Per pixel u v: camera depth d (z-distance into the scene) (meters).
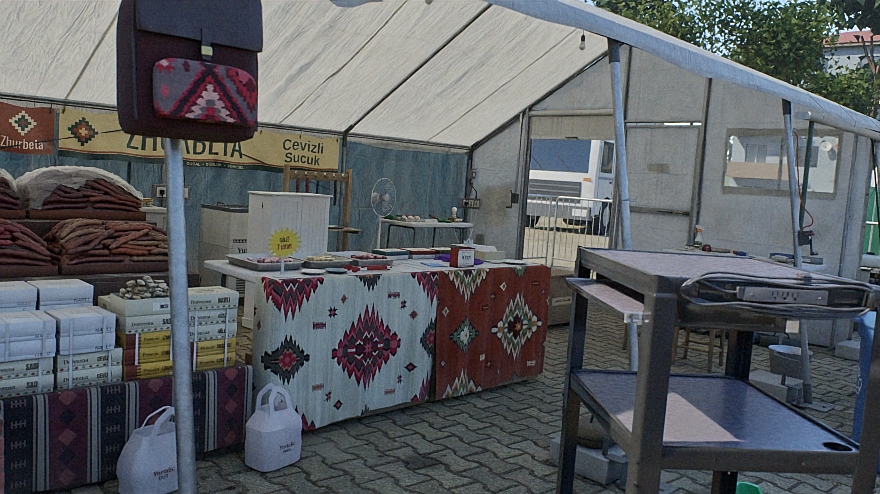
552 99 8.356
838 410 4.378
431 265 4.051
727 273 1.565
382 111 7.668
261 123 7.122
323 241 5.762
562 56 7.654
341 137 7.872
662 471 3.230
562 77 8.133
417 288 3.729
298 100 6.922
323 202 5.713
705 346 6.004
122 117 1.564
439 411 3.857
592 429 3.151
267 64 6.167
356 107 7.445
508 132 8.853
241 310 6.161
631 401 1.958
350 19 5.862
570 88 8.183
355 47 6.279
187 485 1.683
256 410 2.989
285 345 3.222
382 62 6.744
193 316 2.957
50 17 4.892
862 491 1.635
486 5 6.331
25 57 5.226
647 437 1.589
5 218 3.427
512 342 4.307
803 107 6.379
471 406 3.982
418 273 3.743
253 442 2.933
